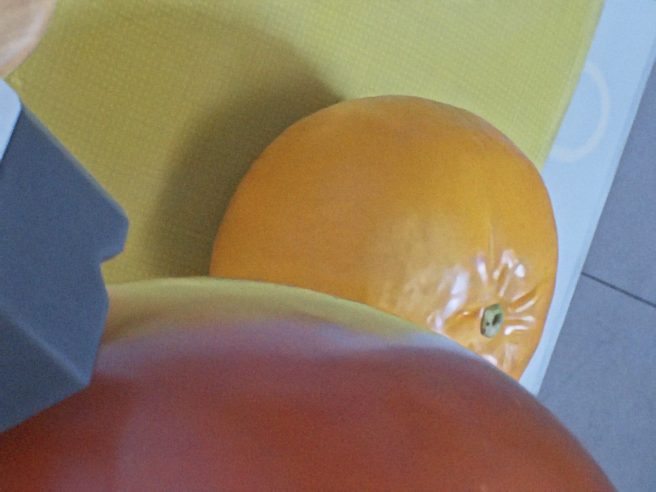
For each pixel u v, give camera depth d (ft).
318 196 0.836
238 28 0.938
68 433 0.283
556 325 1.183
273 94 0.964
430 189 0.837
